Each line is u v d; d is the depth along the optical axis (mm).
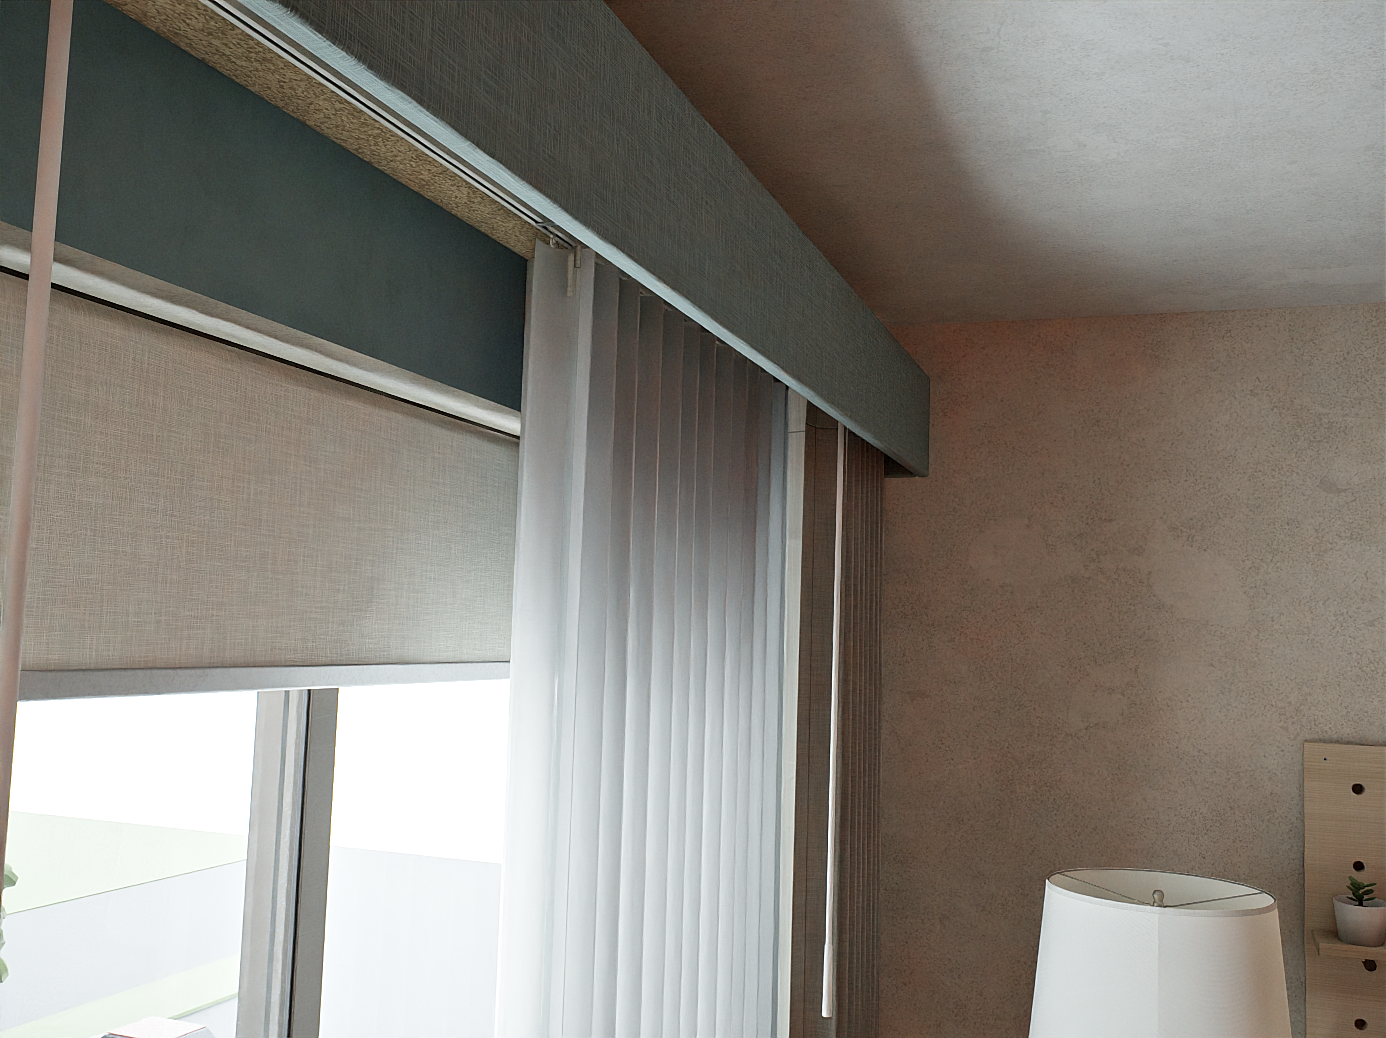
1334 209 1980
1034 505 2678
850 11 1407
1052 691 2631
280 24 683
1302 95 1580
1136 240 2164
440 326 1491
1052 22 1416
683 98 1215
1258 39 1439
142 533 1091
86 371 1034
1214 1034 1800
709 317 1291
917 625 2737
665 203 1172
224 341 1296
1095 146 1763
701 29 1461
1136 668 2580
